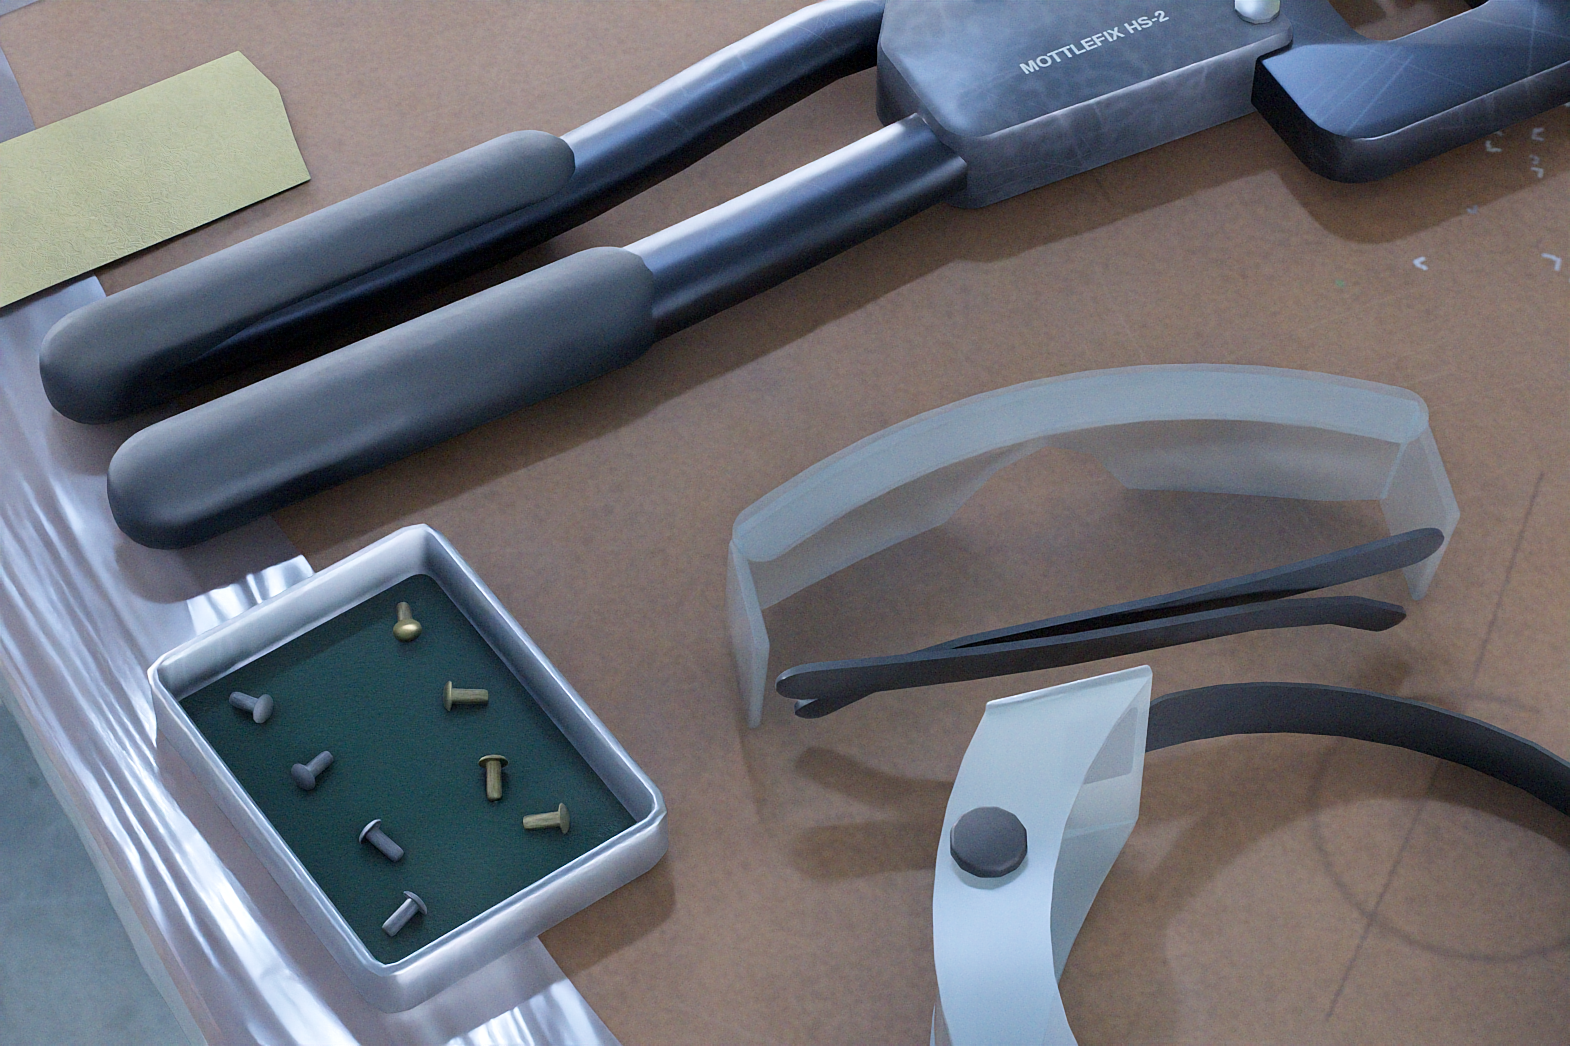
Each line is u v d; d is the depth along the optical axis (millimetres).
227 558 871
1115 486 885
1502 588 868
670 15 979
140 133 951
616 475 887
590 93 962
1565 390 904
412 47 972
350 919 806
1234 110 952
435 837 819
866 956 807
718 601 864
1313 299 921
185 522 859
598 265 894
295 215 936
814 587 867
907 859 822
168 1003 1734
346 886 811
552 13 980
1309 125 929
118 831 825
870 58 952
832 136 954
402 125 955
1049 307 919
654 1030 796
